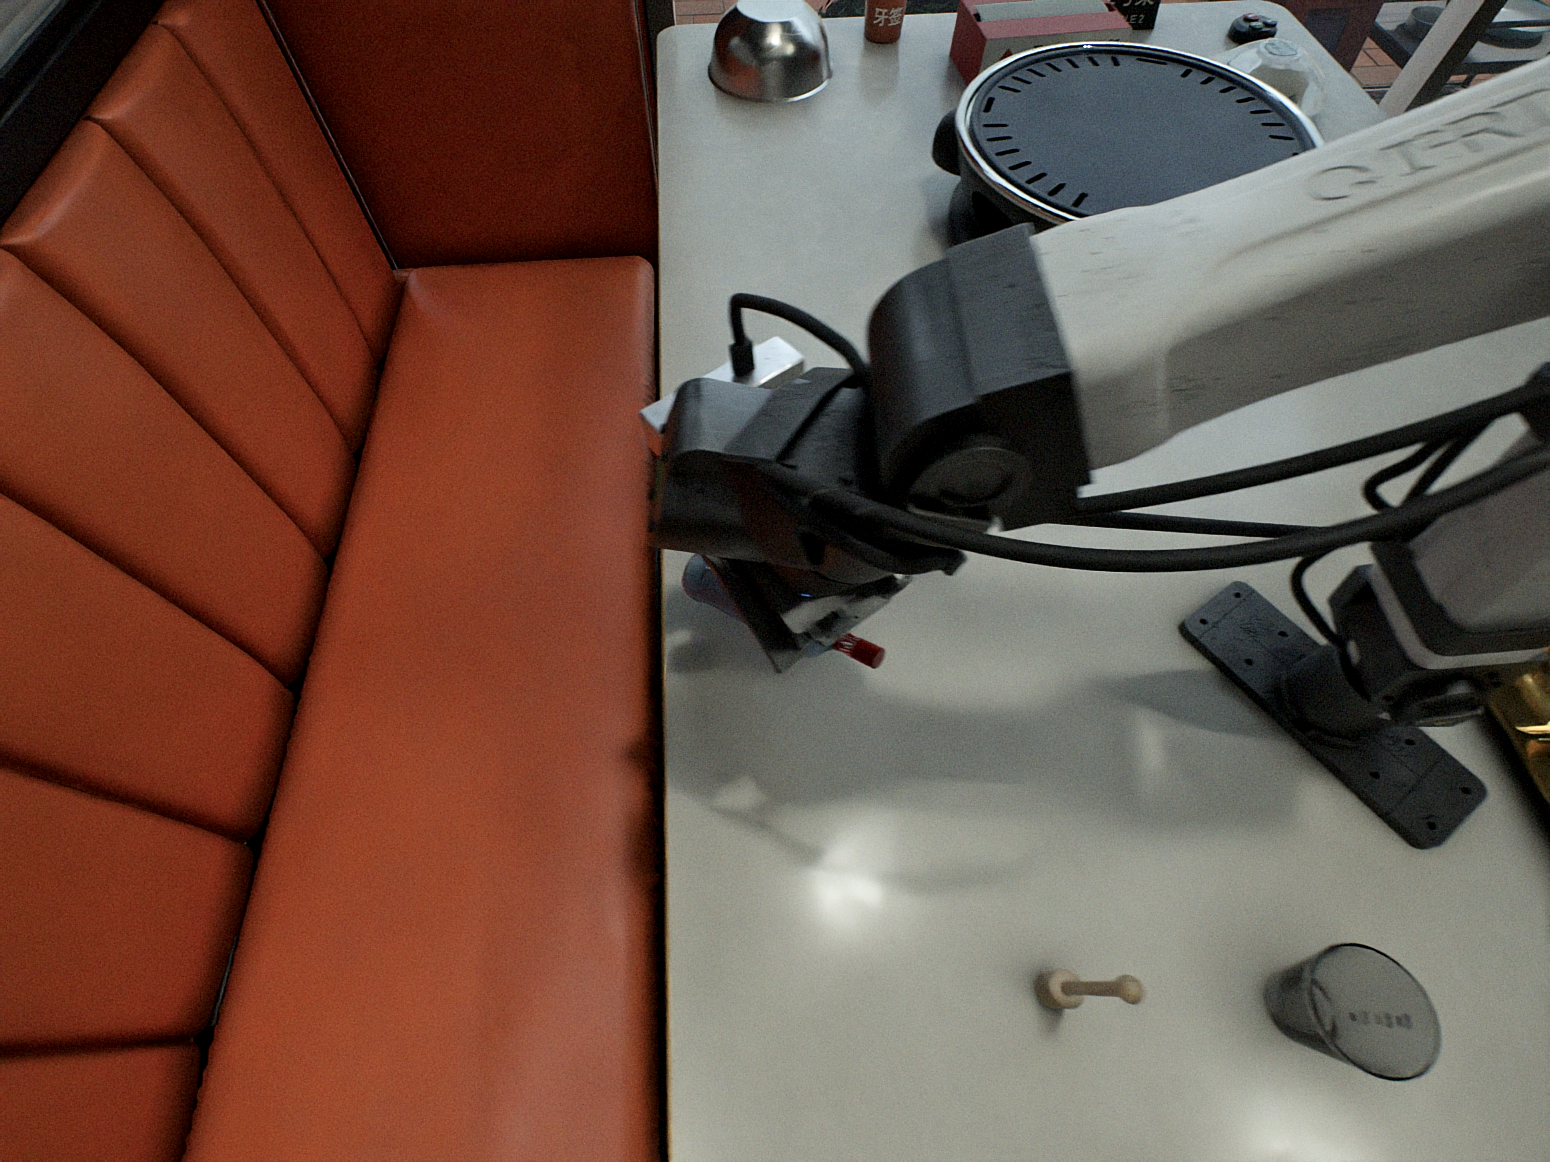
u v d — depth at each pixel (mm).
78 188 617
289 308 893
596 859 749
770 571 382
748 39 893
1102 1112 400
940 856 468
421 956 699
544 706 829
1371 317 194
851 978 434
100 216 632
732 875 463
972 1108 402
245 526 779
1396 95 1428
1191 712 516
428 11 952
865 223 801
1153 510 604
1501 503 308
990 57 894
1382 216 179
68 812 560
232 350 777
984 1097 404
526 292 1180
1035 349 206
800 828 477
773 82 914
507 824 762
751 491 252
